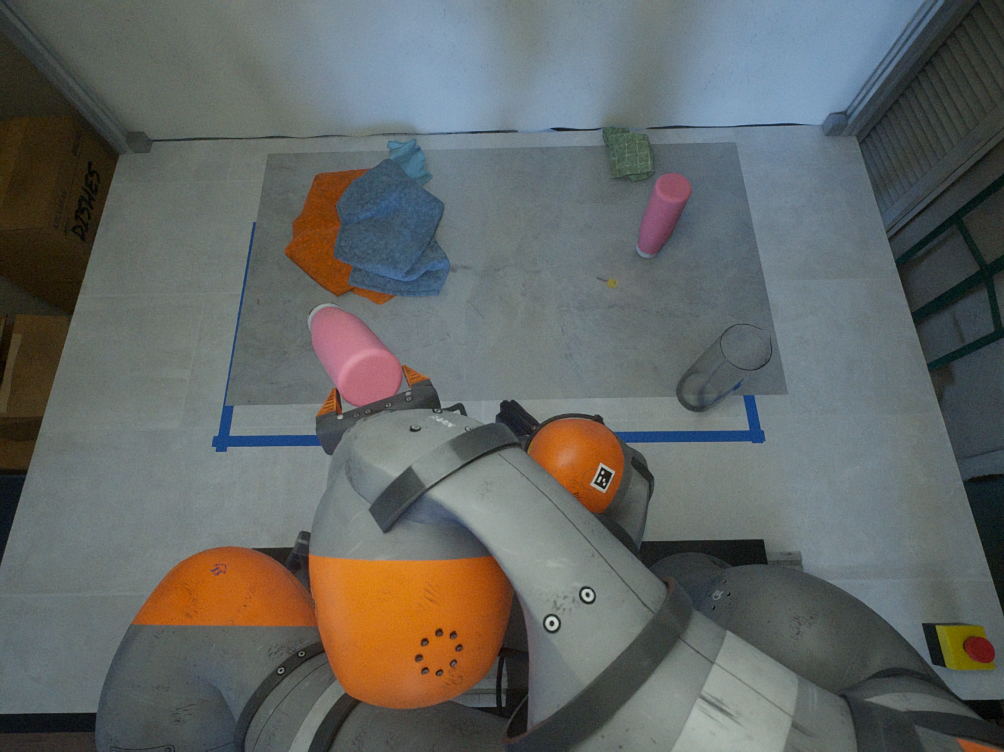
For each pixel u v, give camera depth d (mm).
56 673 930
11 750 1605
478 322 1147
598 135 1317
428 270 1178
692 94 1236
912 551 975
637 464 655
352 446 294
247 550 592
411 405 474
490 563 292
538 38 1095
